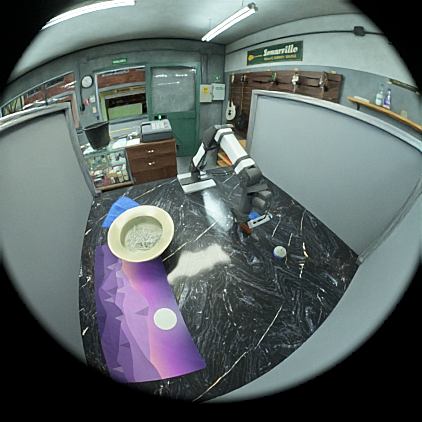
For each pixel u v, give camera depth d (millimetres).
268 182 956
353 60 652
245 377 133
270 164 946
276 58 1500
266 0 703
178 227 620
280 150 838
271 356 182
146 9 869
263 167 1017
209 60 2530
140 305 315
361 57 559
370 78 586
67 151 480
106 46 1546
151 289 371
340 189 519
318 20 699
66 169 461
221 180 957
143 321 271
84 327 183
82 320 201
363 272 286
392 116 499
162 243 444
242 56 2109
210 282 417
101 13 639
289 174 812
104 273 379
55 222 315
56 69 1238
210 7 981
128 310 290
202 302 354
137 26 1247
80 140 2265
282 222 653
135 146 1327
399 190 245
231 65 2491
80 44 1116
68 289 239
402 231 182
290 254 498
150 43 1890
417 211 135
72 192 489
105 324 223
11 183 138
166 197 790
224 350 217
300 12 730
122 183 1467
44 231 243
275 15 959
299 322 260
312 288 356
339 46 698
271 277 423
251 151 1102
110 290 331
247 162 500
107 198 740
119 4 556
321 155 589
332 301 287
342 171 498
